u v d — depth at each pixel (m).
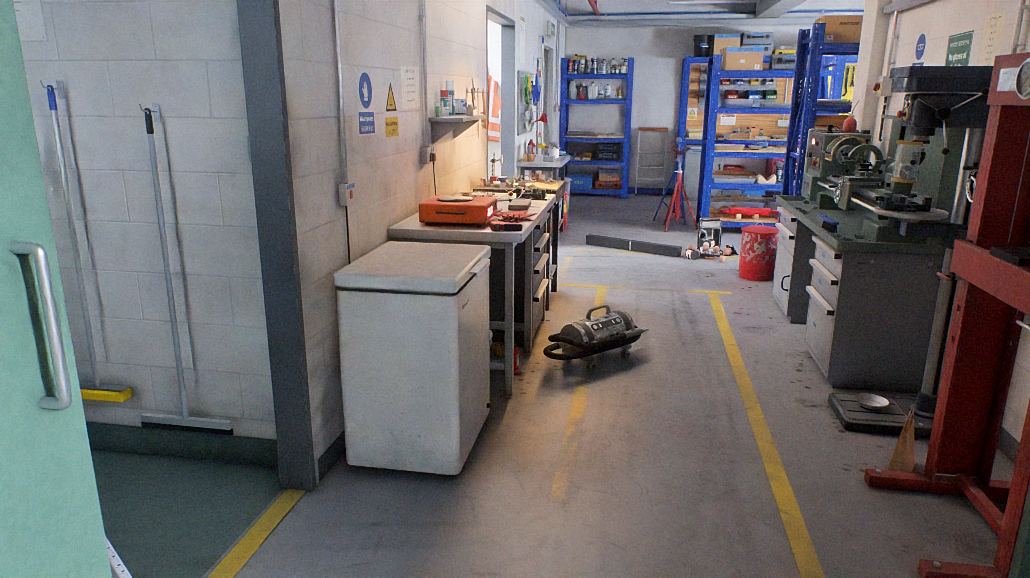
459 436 2.742
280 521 2.530
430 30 3.927
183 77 2.544
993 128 2.382
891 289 3.530
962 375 2.663
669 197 10.604
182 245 2.725
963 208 3.022
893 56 4.638
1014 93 2.237
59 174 2.741
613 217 8.852
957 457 2.747
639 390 3.671
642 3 10.236
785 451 3.048
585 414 3.393
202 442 2.939
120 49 2.560
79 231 2.792
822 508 2.628
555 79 9.676
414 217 3.707
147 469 2.881
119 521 2.530
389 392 2.720
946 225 3.052
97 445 3.043
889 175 3.612
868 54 4.870
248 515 2.570
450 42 4.345
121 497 2.681
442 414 2.703
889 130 4.640
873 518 2.568
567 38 10.547
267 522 2.520
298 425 2.652
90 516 1.469
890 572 2.277
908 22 4.405
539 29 7.972
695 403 3.519
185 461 2.945
